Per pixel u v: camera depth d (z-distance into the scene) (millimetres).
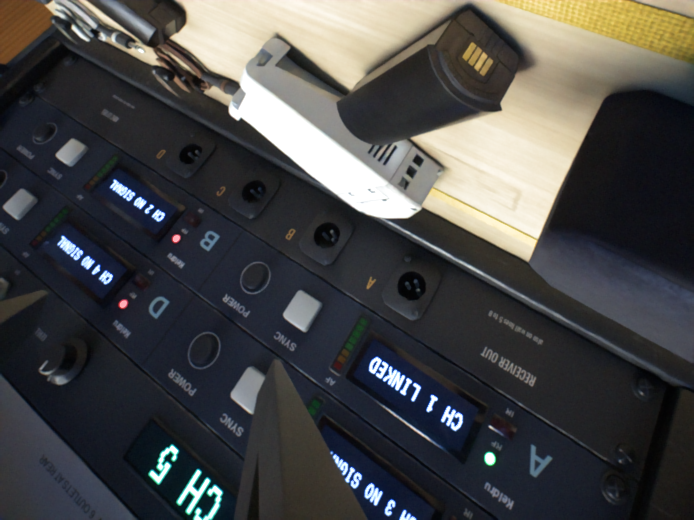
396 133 160
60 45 413
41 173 353
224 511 232
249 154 340
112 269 304
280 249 300
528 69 135
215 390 262
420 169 218
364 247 294
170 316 286
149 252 309
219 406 257
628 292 106
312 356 265
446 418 240
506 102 154
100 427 259
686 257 95
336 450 238
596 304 124
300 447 90
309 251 295
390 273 284
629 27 105
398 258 288
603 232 99
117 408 263
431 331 264
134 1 234
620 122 114
